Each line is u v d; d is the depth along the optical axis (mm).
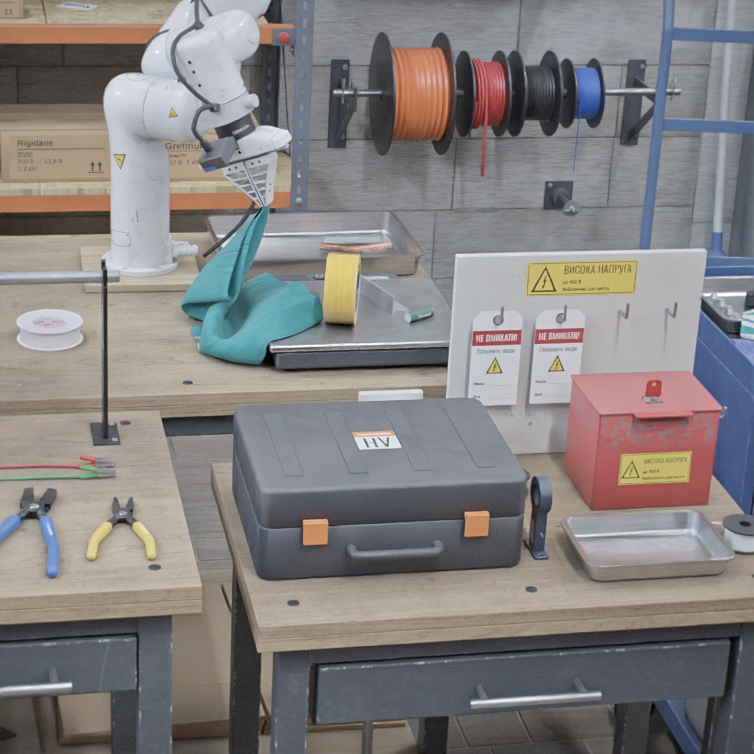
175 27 2915
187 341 2918
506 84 4910
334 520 2376
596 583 2428
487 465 2435
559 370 2714
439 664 2400
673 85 5295
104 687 2294
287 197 4648
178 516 2389
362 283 2996
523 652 2427
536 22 5147
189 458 4521
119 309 3027
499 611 2351
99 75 4969
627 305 2677
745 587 2437
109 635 2281
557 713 3589
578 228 5402
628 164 5358
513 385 2709
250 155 2842
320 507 2365
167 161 3105
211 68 2791
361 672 2381
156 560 2282
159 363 2834
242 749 2817
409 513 2393
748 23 5268
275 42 4496
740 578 2458
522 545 2513
